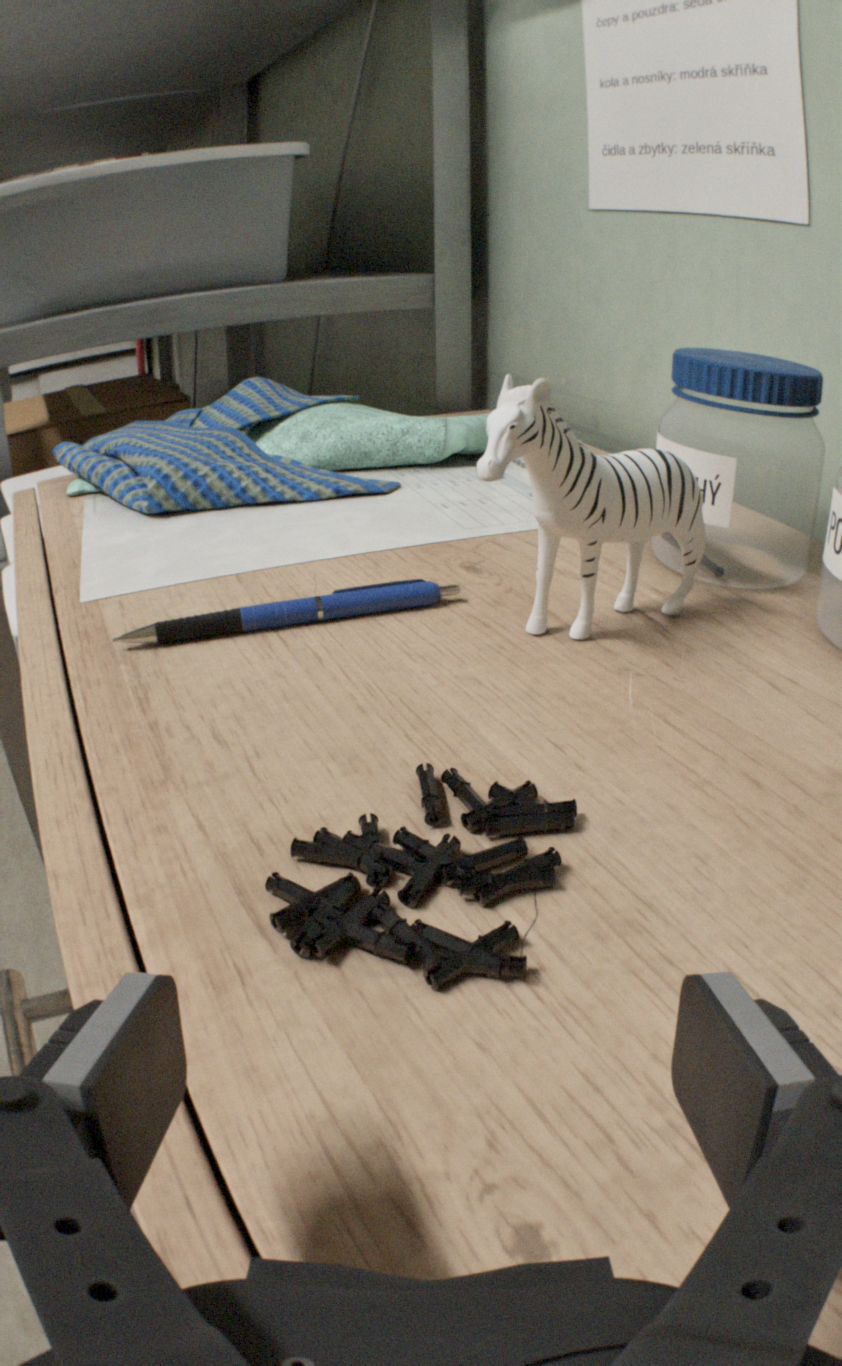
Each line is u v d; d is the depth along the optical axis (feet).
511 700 0.930
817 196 1.182
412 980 0.593
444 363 2.297
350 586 1.207
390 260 2.733
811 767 0.813
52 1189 0.186
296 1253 0.402
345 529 1.417
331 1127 0.484
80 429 4.302
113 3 1.796
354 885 0.660
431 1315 0.173
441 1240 0.414
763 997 0.565
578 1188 0.442
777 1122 0.276
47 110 3.077
